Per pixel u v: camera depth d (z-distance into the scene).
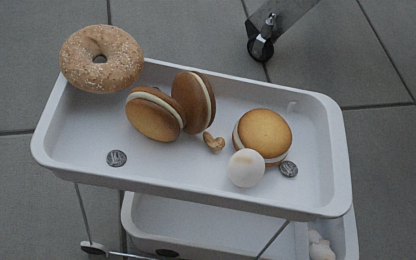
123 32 0.544
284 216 0.493
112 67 0.502
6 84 0.871
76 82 0.496
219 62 1.021
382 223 0.841
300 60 1.078
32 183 0.758
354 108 1.012
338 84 1.051
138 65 0.523
